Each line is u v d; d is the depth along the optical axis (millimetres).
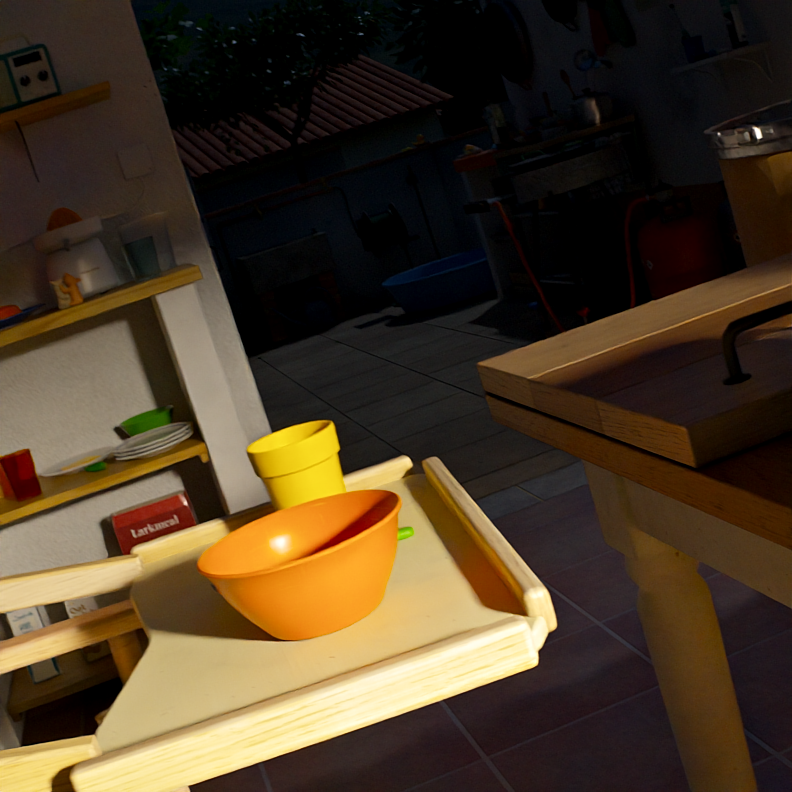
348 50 12647
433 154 9630
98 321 3178
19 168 3093
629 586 2711
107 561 988
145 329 3206
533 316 6666
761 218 1596
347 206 9457
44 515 3201
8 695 2944
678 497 829
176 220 3193
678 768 1933
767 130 1506
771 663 2167
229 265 9366
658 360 983
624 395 908
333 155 12761
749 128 1527
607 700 2231
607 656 2408
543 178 5160
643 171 6005
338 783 2239
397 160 9573
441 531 860
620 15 5750
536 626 652
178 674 744
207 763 615
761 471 751
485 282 7926
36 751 638
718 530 950
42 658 954
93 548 3238
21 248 3116
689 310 1141
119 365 3202
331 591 708
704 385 864
